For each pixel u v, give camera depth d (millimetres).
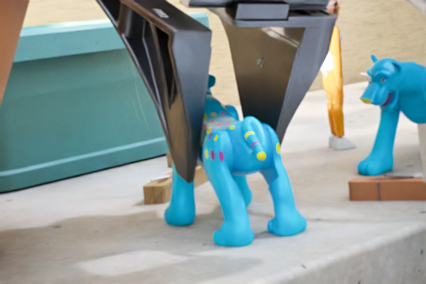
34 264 509
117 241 543
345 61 1312
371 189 589
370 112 996
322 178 672
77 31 741
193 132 543
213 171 527
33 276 486
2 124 712
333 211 570
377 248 499
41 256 524
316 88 1273
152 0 561
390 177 596
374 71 651
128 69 791
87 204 653
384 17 1371
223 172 522
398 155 736
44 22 1007
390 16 1380
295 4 558
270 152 533
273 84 573
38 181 734
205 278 456
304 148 806
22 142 723
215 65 1159
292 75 562
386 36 1372
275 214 525
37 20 1001
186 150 547
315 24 558
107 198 667
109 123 783
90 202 659
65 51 732
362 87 1245
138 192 679
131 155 800
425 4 381
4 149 714
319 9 565
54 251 533
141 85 805
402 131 851
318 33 561
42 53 717
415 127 868
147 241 537
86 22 936
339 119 782
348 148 782
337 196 610
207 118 561
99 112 775
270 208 593
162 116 566
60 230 582
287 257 480
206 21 842
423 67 672
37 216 628
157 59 569
